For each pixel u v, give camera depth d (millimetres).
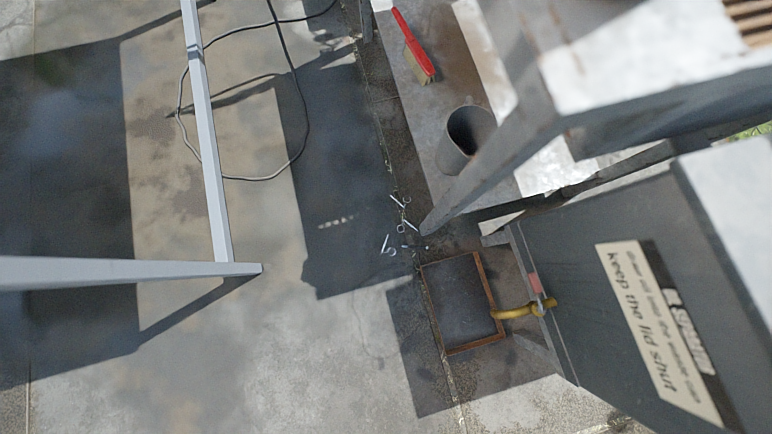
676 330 344
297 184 997
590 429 847
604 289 446
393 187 1009
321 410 840
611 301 438
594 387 537
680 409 368
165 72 1089
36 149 1007
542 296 638
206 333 880
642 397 426
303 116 1058
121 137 1024
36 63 1087
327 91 1084
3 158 999
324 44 1136
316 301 910
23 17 1137
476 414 845
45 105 1047
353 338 887
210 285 913
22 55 1094
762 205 273
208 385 847
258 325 890
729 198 274
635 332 406
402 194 998
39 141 1014
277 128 1045
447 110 876
